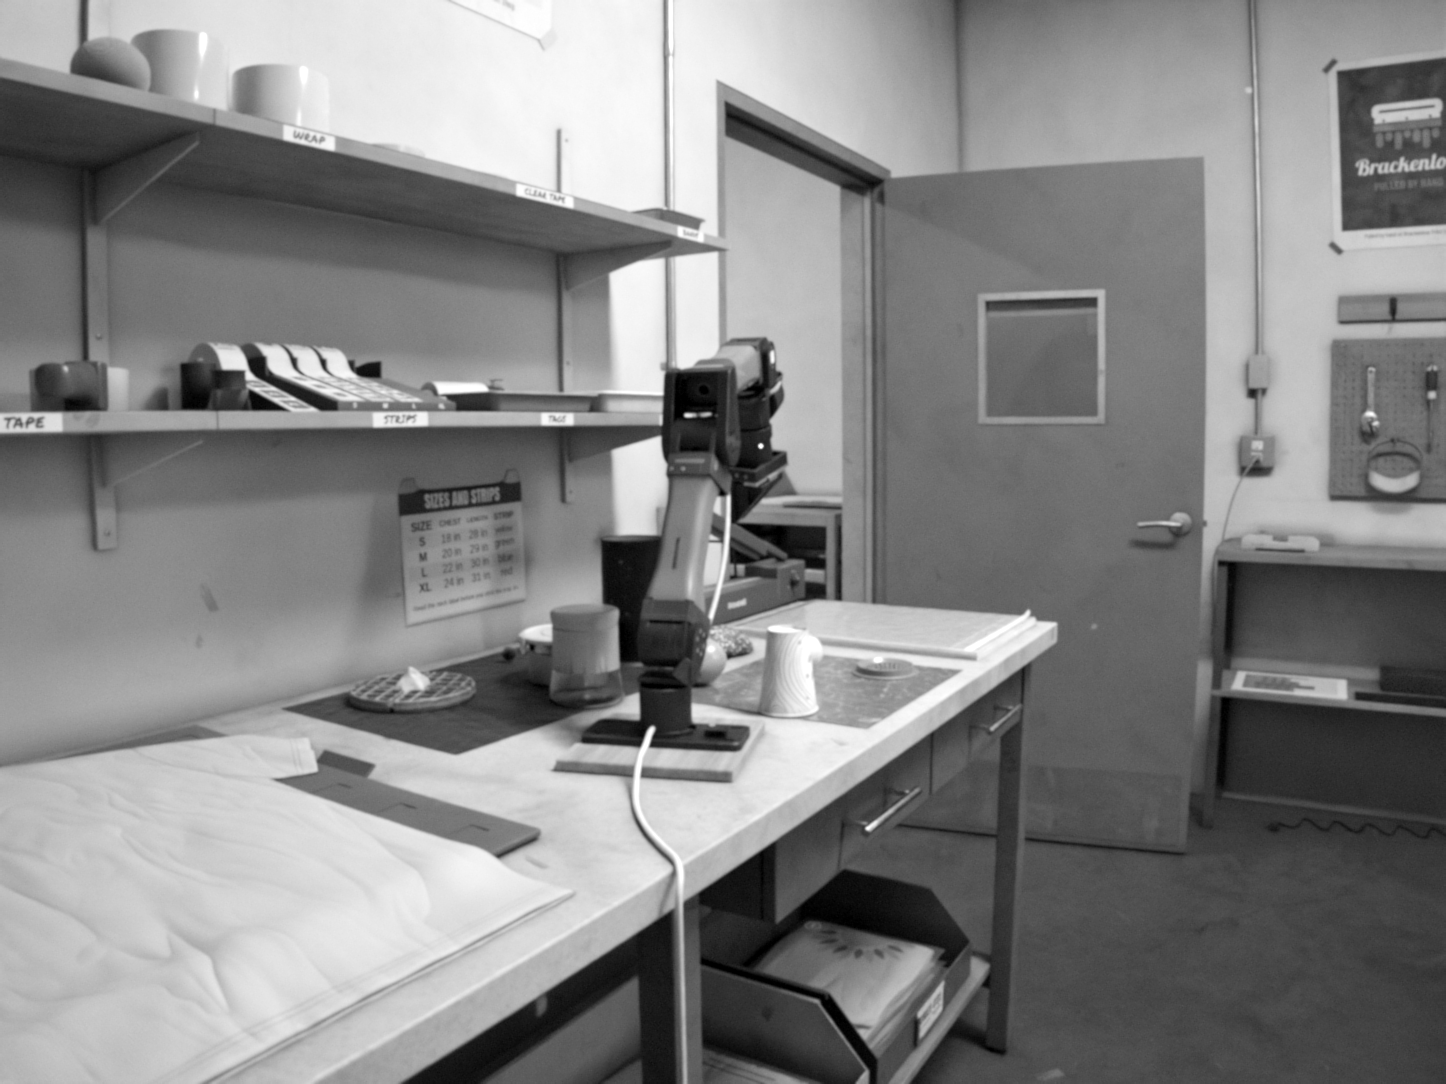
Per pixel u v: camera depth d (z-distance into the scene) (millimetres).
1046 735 3045
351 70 1464
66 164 1100
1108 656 2958
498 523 1780
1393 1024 1970
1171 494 2855
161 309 1239
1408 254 2954
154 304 1230
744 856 958
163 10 1206
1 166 1057
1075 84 3457
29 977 613
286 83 1212
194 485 1291
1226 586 3046
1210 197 3257
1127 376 2873
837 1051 1549
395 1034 601
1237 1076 1845
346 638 1512
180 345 1264
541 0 1800
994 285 2993
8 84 834
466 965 689
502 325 1769
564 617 1356
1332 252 3072
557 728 1280
